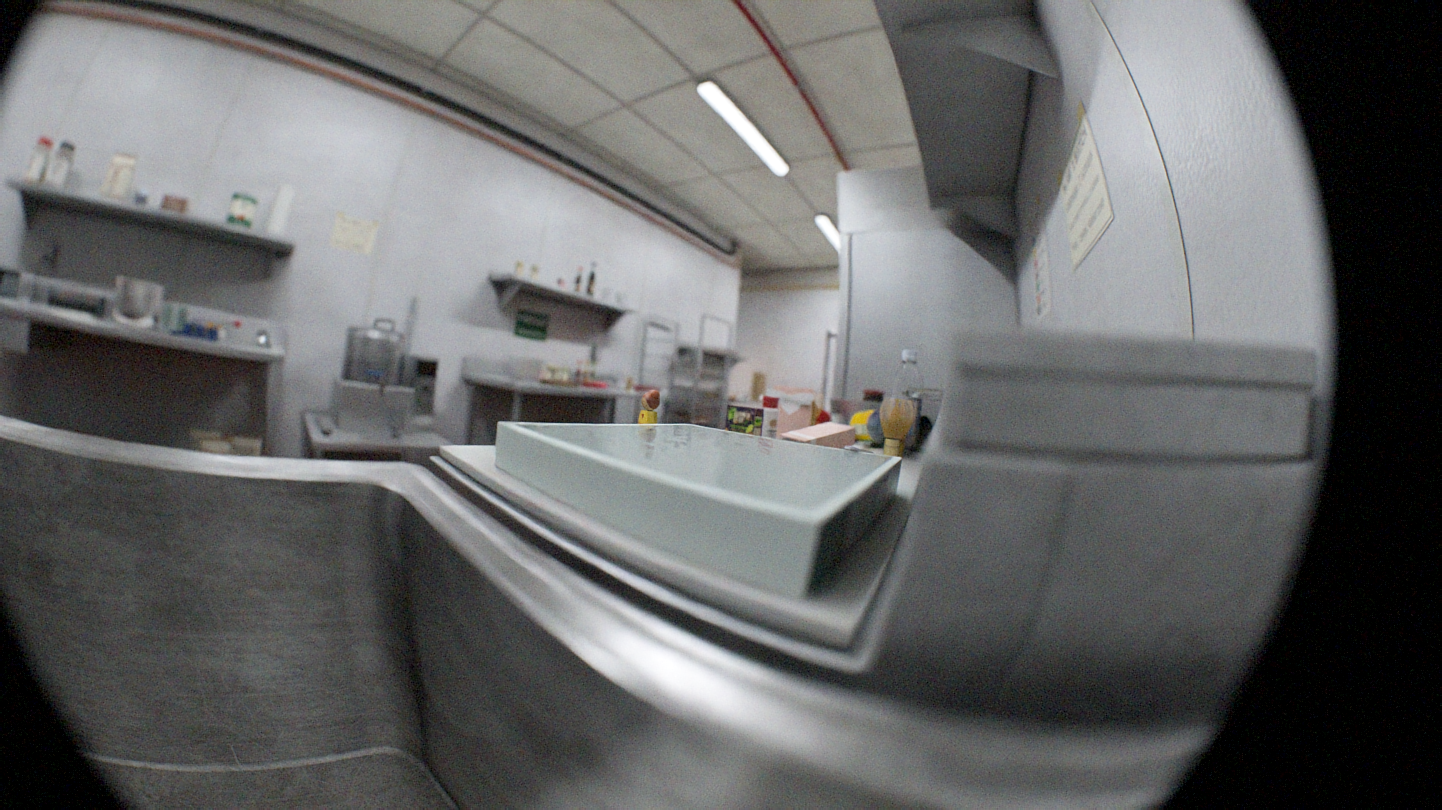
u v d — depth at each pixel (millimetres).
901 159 2692
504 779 155
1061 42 325
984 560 113
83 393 757
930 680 112
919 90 755
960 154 941
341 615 243
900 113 2171
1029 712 75
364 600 258
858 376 1540
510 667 163
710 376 3845
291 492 229
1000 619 101
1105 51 206
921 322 1392
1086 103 318
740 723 95
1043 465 105
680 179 3809
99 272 829
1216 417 52
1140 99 170
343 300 2039
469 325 2705
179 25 847
